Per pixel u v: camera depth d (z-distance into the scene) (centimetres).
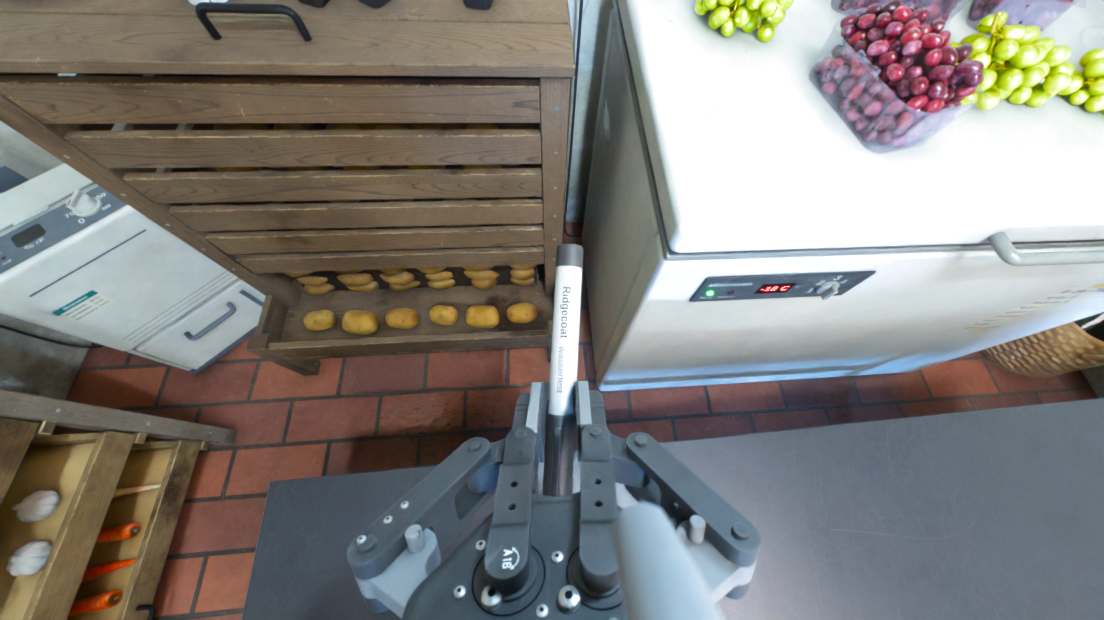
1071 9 65.1
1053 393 128.9
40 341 104.7
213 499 101.7
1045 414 51.3
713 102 49.8
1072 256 45.6
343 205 74.3
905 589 41.9
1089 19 64.1
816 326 75.0
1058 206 45.9
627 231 66.3
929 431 49.3
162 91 51.0
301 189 68.7
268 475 104.8
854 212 43.5
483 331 108.7
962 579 42.7
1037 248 52.7
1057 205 45.9
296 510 41.5
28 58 44.9
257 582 38.8
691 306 61.3
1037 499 46.7
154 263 86.6
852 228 43.6
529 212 79.2
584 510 12.1
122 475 93.2
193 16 50.3
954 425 49.9
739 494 44.9
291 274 98.3
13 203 74.7
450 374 119.2
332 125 80.4
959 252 52.7
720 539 11.8
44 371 105.3
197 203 74.0
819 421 120.2
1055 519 45.9
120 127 96.8
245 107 53.9
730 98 50.3
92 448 80.1
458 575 10.9
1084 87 53.5
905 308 69.5
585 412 17.5
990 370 131.0
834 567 42.4
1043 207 45.6
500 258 94.3
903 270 55.1
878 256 51.7
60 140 56.0
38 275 73.1
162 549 86.9
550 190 73.2
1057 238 49.1
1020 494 46.8
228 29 49.2
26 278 72.1
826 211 43.3
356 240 83.4
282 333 104.9
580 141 111.6
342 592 38.9
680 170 44.6
